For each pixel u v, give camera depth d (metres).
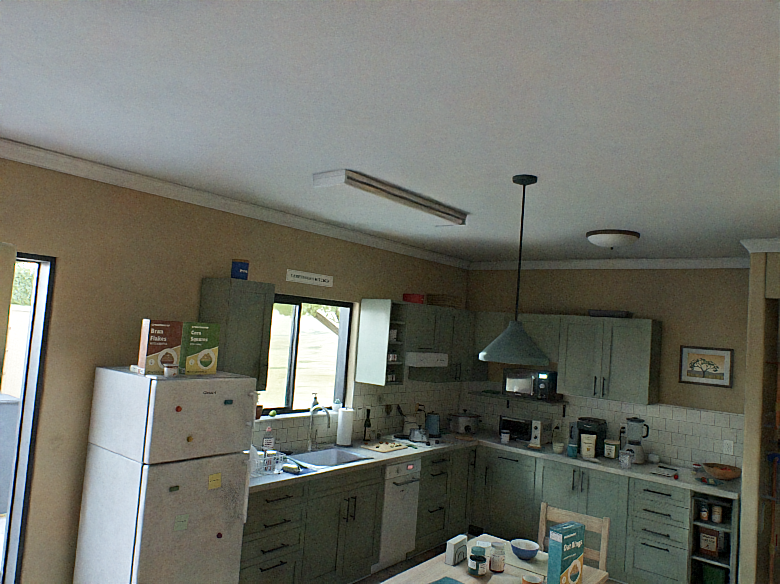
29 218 3.049
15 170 2.995
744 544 3.904
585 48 1.586
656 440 5.083
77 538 3.218
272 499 3.622
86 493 3.201
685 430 4.948
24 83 2.151
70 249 3.211
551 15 1.438
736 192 2.886
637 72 1.702
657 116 2.014
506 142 2.402
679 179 2.739
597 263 5.535
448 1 1.410
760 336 3.961
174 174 3.398
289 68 1.852
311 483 3.868
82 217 3.257
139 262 3.519
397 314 5.129
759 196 2.927
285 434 4.434
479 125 2.230
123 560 2.896
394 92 1.979
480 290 6.338
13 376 5.512
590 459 4.886
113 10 1.573
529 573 2.871
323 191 3.547
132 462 2.932
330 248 4.783
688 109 1.936
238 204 4.016
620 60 1.638
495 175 2.907
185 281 3.761
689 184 2.809
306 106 2.168
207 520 3.105
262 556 3.559
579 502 4.878
